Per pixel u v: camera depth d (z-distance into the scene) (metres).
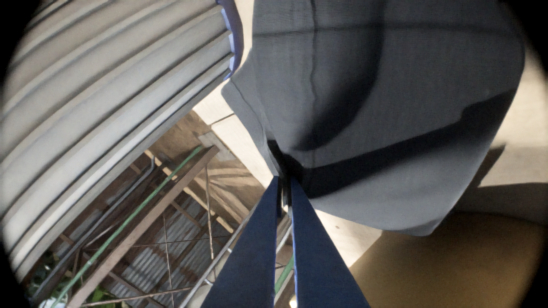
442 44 0.061
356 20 0.066
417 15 0.060
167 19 0.104
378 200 0.098
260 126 0.189
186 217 4.105
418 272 0.115
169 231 3.915
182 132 2.410
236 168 2.304
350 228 0.243
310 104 0.088
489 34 0.056
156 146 3.355
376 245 0.171
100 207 3.345
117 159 0.111
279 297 2.546
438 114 0.071
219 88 0.193
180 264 3.984
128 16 0.094
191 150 2.646
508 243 0.105
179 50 0.112
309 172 0.112
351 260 0.306
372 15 0.064
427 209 0.094
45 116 0.076
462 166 0.078
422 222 0.101
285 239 1.827
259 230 0.083
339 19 0.068
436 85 0.067
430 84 0.068
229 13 0.125
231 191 2.911
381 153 0.087
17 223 0.075
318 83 0.082
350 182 0.099
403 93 0.072
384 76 0.072
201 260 4.193
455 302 0.092
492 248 0.107
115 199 3.475
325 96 0.083
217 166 2.554
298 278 0.061
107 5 0.090
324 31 0.071
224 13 0.123
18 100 0.068
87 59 0.084
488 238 0.113
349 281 0.060
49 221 0.090
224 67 0.147
